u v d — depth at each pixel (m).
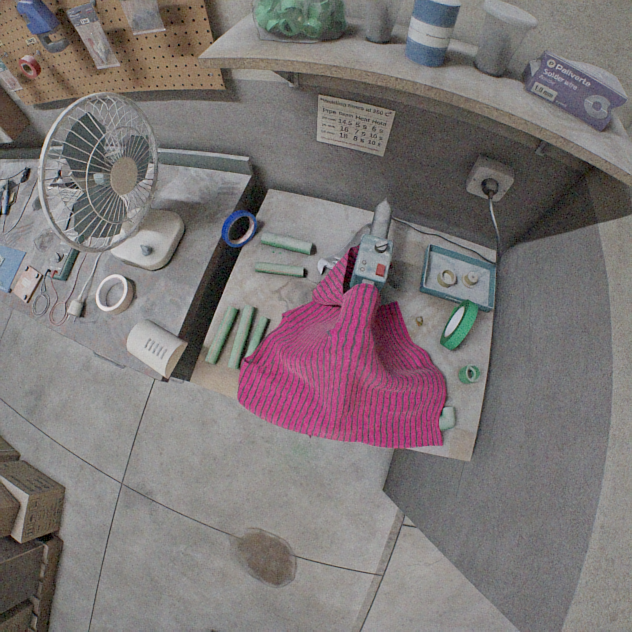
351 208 0.817
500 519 0.451
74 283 0.703
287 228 0.801
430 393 0.612
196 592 1.111
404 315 0.715
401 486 1.063
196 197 0.775
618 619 0.150
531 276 0.617
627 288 0.315
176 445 1.366
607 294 0.358
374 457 1.330
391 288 0.738
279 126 0.639
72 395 1.447
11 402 1.427
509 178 0.511
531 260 0.628
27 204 0.827
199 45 0.440
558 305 0.492
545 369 0.489
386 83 0.300
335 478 1.305
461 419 0.631
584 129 0.270
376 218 0.646
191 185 0.791
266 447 1.361
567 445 0.365
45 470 1.299
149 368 0.630
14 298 0.703
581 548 0.250
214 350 0.677
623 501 0.223
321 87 0.511
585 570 0.226
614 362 0.317
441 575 1.108
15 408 1.415
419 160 0.612
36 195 0.838
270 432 1.384
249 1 0.361
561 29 0.246
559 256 0.513
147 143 0.537
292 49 0.313
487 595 0.370
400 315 0.711
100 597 1.065
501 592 0.344
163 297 0.683
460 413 0.636
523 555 0.347
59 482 1.281
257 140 0.700
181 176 0.805
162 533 1.216
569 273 0.472
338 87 0.501
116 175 0.447
